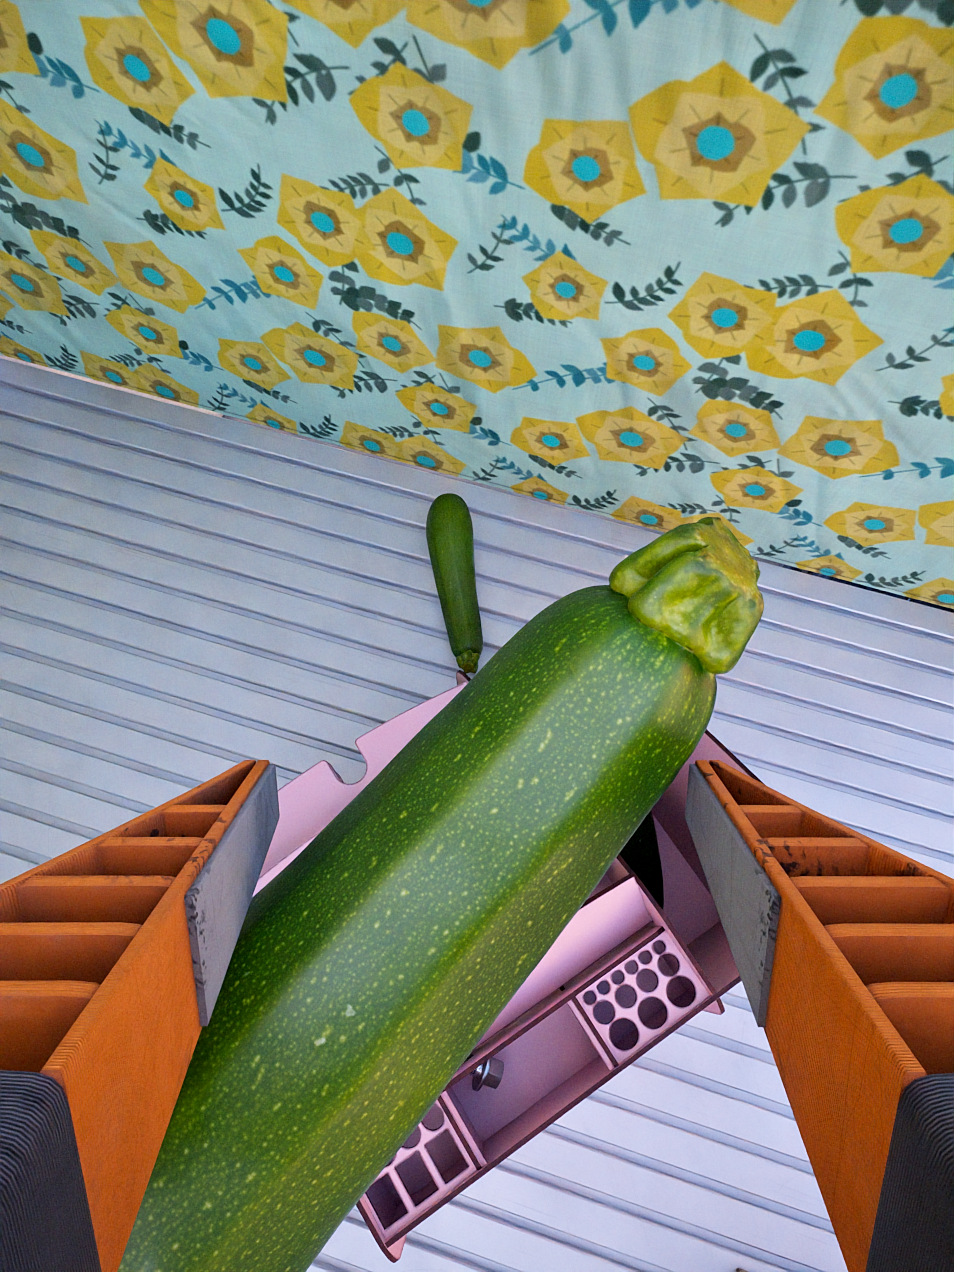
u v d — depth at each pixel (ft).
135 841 0.381
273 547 3.213
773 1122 2.549
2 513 3.271
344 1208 0.402
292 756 2.938
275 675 3.039
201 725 2.979
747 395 2.406
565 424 2.788
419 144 1.972
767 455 2.622
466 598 2.998
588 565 3.177
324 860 0.430
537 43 1.676
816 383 2.284
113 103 2.135
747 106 1.665
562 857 0.422
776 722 2.967
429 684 3.023
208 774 2.919
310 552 3.204
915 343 2.065
